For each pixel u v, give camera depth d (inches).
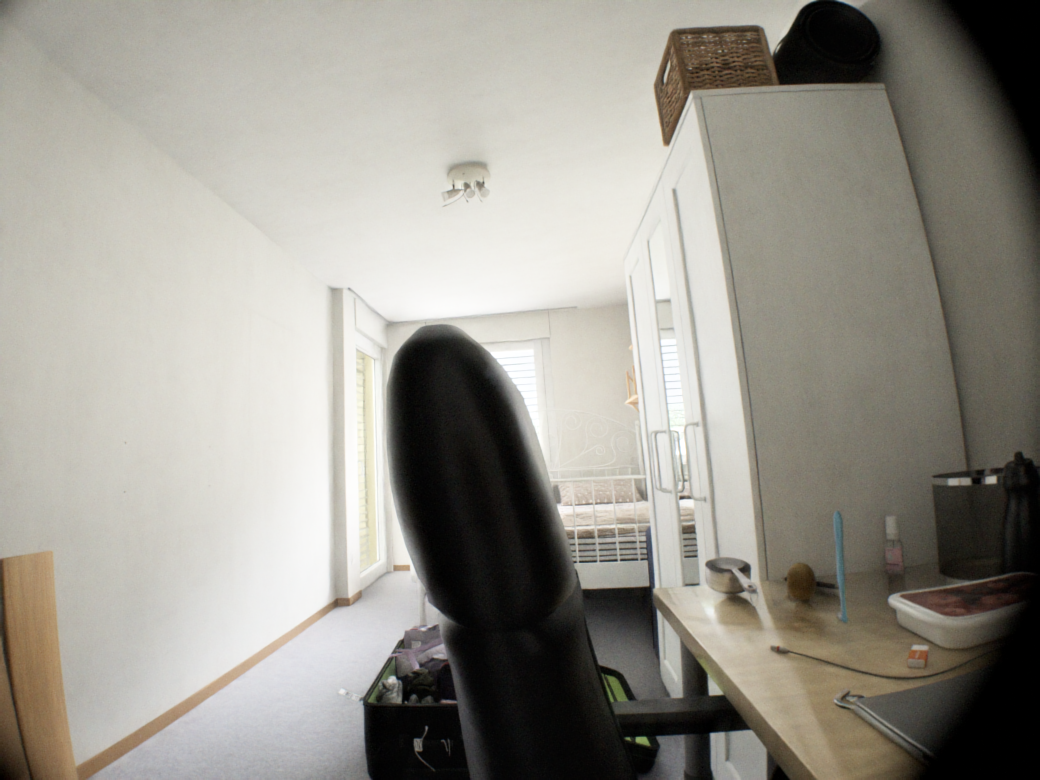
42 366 62.56
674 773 60.36
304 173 100.01
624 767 16.20
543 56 72.60
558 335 204.36
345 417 160.68
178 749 69.83
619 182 109.47
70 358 67.22
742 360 45.60
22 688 52.05
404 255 143.15
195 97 75.86
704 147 49.02
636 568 110.14
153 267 85.40
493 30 67.41
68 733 56.65
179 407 90.09
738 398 45.76
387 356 212.85
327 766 66.77
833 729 18.12
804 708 20.25
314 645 117.66
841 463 42.99
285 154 93.24
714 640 29.76
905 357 43.43
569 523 123.72
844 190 46.40
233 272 110.58
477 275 161.68
